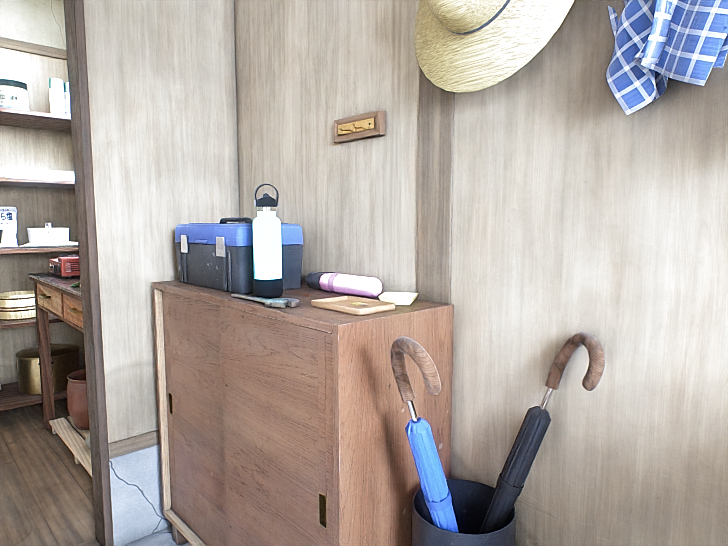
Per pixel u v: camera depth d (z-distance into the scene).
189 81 1.757
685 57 0.736
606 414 0.966
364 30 1.366
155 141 1.695
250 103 1.811
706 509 0.855
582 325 0.988
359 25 1.379
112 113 1.599
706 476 0.852
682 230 0.851
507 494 1.027
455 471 1.247
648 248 0.892
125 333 1.678
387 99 1.323
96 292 1.604
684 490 0.878
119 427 1.689
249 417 1.257
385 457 1.090
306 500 1.100
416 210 1.278
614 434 0.958
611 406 0.959
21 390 2.871
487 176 1.120
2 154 2.955
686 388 0.864
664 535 0.907
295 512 1.135
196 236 1.531
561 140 0.992
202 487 1.541
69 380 2.539
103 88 1.576
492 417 1.156
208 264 1.490
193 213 1.803
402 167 1.302
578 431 1.009
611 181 0.929
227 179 1.881
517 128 1.059
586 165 0.960
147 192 1.690
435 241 1.233
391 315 1.072
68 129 3.069
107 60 1.578
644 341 0.908
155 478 1.785
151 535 1.780
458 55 1.048
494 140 1.100
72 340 3.280
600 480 0.984
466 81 1.040
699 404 0.852
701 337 0.842
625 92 0.850
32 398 2.792
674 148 0.851
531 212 1.049
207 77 1.799
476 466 1.199
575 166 0.975
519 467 1.015
